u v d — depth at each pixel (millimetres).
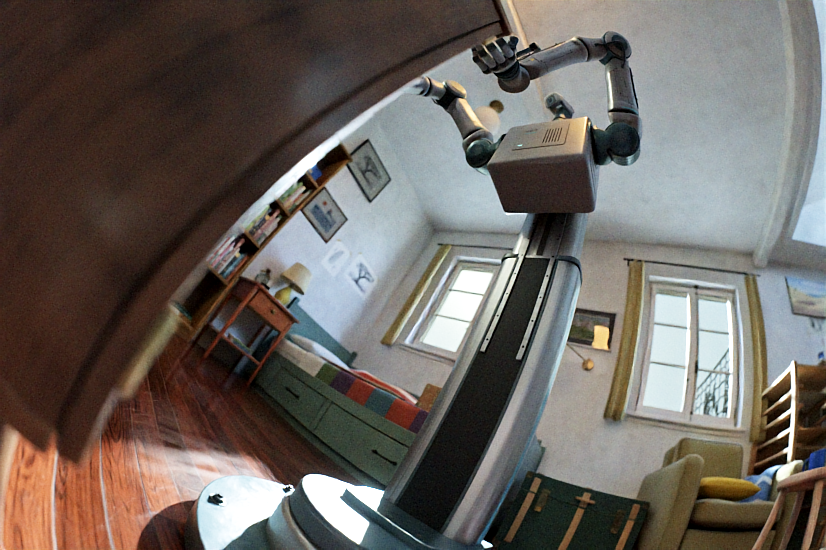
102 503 128
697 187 1650
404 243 3469
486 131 857
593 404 1743
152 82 77
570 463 1550
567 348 2121
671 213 1967
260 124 123
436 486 433
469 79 2104
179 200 100
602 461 1453
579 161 573
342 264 2807
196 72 91
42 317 52
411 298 3100
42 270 52
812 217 1037
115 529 114
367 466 1189
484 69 490
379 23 167
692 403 1376
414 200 3523
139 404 411
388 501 441
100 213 72
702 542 416
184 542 185
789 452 443
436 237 3806
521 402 476
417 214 3595
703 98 1167
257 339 2188
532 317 580
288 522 268
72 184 59
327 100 150
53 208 54
